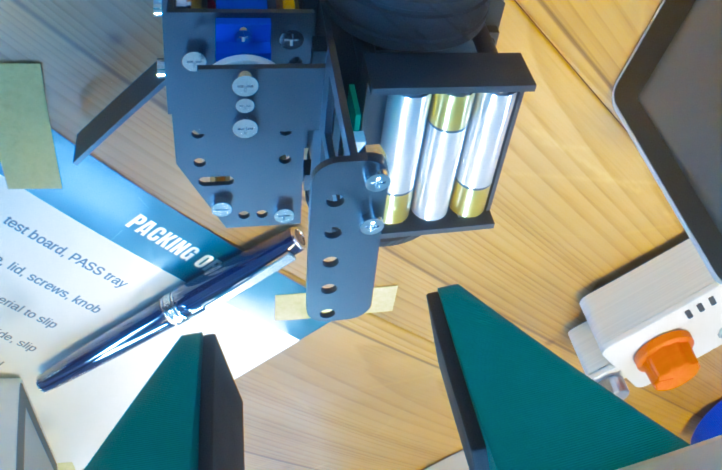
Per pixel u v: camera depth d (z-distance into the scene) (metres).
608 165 0.307
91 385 0.267
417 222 0.206
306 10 0.166
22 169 0.195
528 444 0.089
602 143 0.296
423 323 0.328
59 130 0.194
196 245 0.244
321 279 0.145
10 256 0.212
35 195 0.203
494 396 0.096
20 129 0.187
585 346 0.362
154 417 0.088
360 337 0.317
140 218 0.226
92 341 0.245
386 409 0.366
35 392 0.256
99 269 0.232
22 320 0.231
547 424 0.092
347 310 0.155
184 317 0.246
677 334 0.346
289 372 0.314
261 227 0.252
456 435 0.416
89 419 0.280
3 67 0.174
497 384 0.099
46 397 0.261
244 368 0.299
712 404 0.545
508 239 0.312
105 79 0.192
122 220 0.224
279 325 0.289
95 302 0.240
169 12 0.150
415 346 0.338
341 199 0.135
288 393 0.324
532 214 0.308
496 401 0.096
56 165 0.200
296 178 0.195
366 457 0.394
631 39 0.266
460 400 0.099
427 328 0.332
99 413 0.281
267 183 0.192
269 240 0.250
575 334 0.368
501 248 0.314
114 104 0.191
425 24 0.174
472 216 0.211
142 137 0.209
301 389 0.326
